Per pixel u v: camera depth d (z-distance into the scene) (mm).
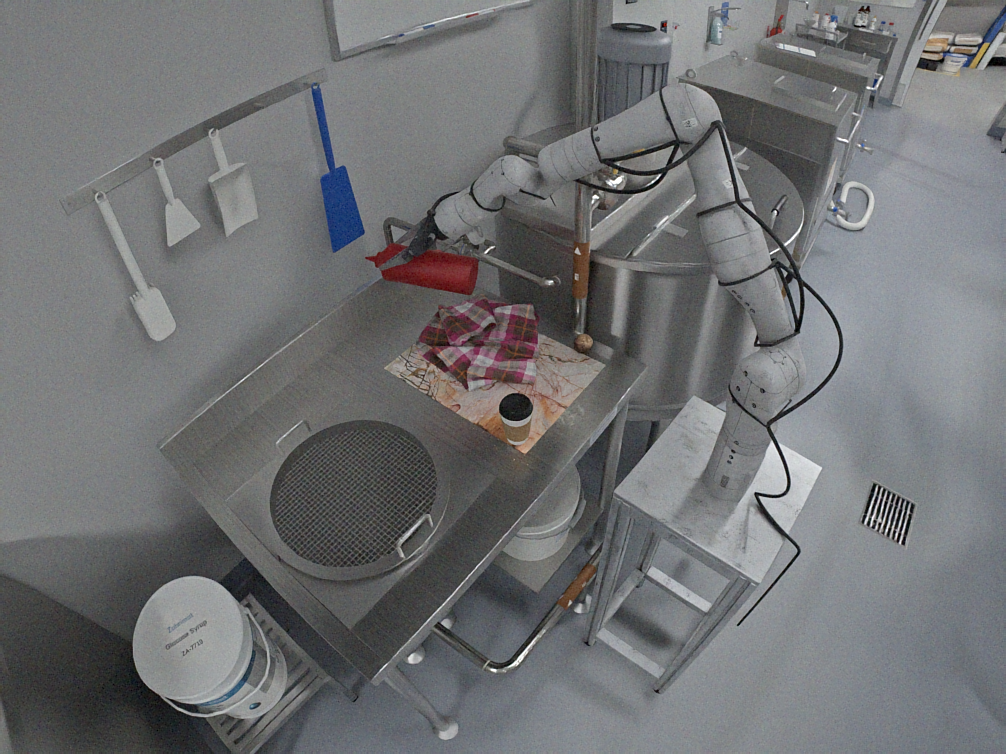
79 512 1187
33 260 892
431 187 1842
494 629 1747
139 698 1173
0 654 840
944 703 1394
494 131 1964
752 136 2483
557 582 1858
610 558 1205
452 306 1464
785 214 1435
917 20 4875
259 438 1193
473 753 1449
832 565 1798
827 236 3324
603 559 1230
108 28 827
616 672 1619
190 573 1619
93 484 1203
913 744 1327
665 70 1347
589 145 816
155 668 1034
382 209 1710
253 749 1189
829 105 2307
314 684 1339
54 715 846
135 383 1229
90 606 1298
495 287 2433
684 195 1501
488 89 1829
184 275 1239
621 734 1470
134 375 1218
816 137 2258
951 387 2356
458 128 1809
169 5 888
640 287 1341
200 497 1081
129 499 1323
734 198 756
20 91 772
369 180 1611
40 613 1064
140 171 1013
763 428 831
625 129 769
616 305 1401
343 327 1384
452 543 1009
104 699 1018
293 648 1412
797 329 787
